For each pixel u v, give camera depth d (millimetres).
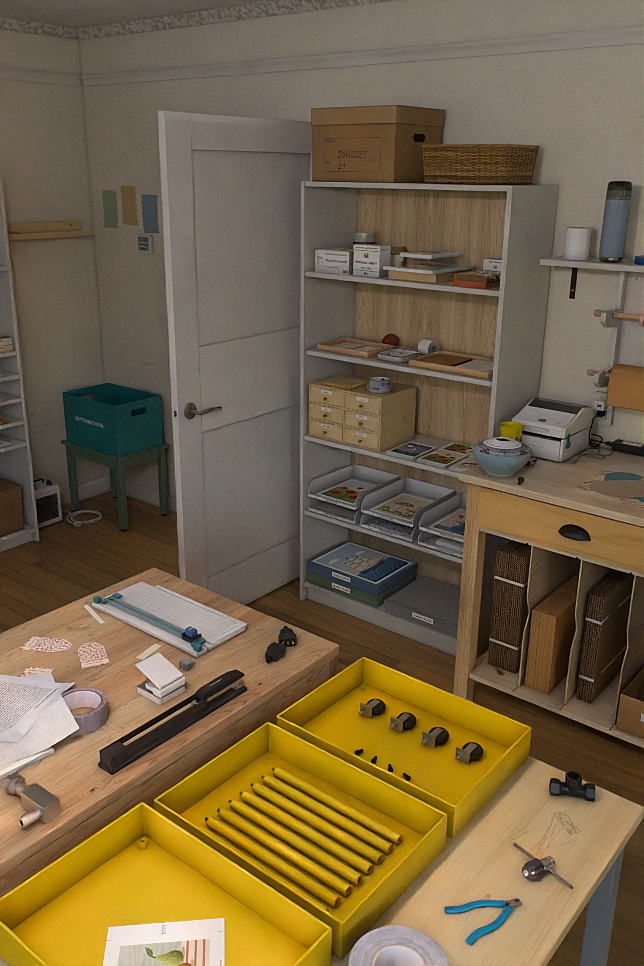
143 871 1460
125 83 4343
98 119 4534
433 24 3251
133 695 1830
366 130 3153
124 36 4267
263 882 1352
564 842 1554
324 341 3670
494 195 3251
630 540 2582
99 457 4654
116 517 4868
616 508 2602
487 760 1762
